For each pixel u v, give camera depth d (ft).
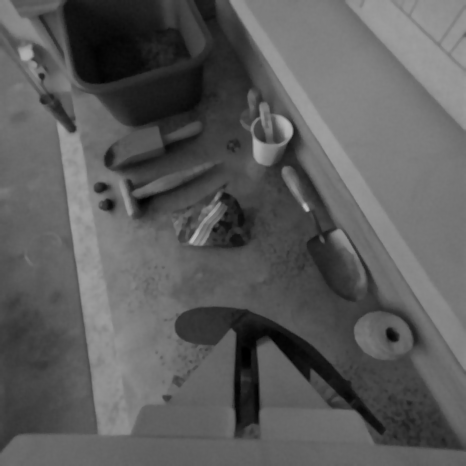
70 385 3.968
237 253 1.705
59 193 5.289
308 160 1.791
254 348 0.331
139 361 1.486
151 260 1.712
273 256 1.687
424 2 1.218
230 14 2.264
